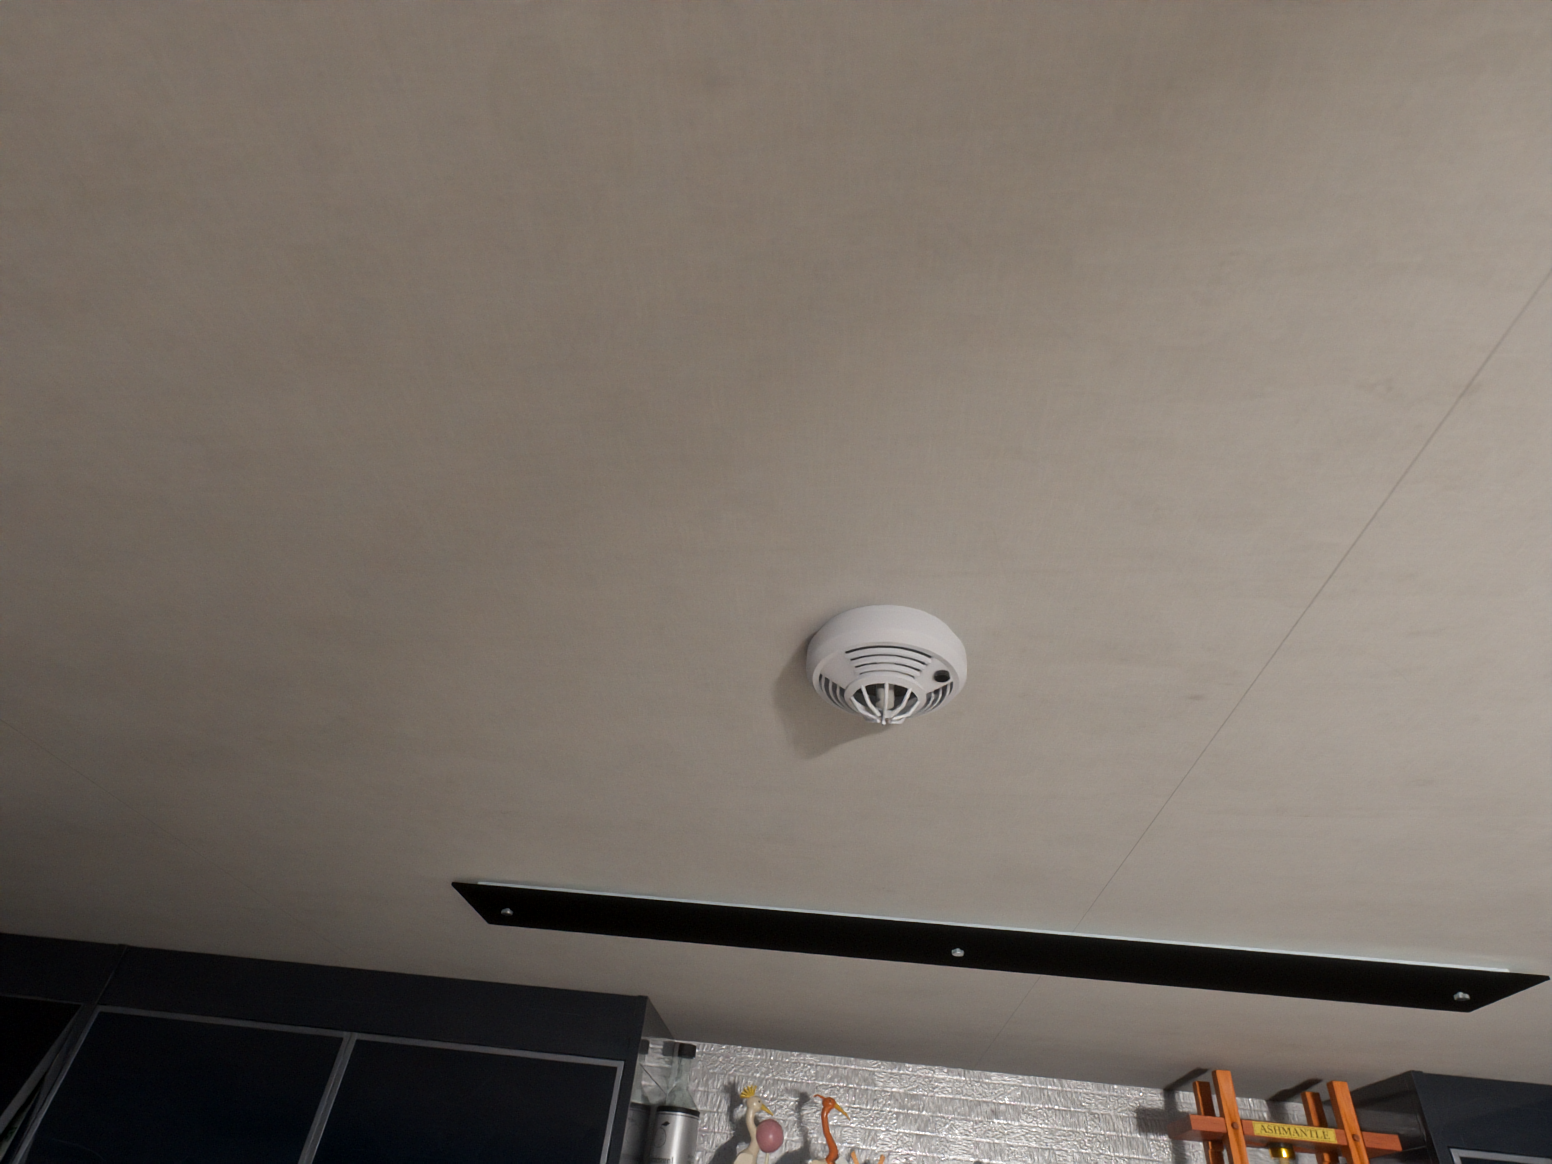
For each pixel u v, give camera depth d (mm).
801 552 509
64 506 546
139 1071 1389
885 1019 1385
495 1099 1340
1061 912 930
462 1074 1364
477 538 529
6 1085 1358
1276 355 375
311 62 320
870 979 1211
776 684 626
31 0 313
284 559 567
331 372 437
